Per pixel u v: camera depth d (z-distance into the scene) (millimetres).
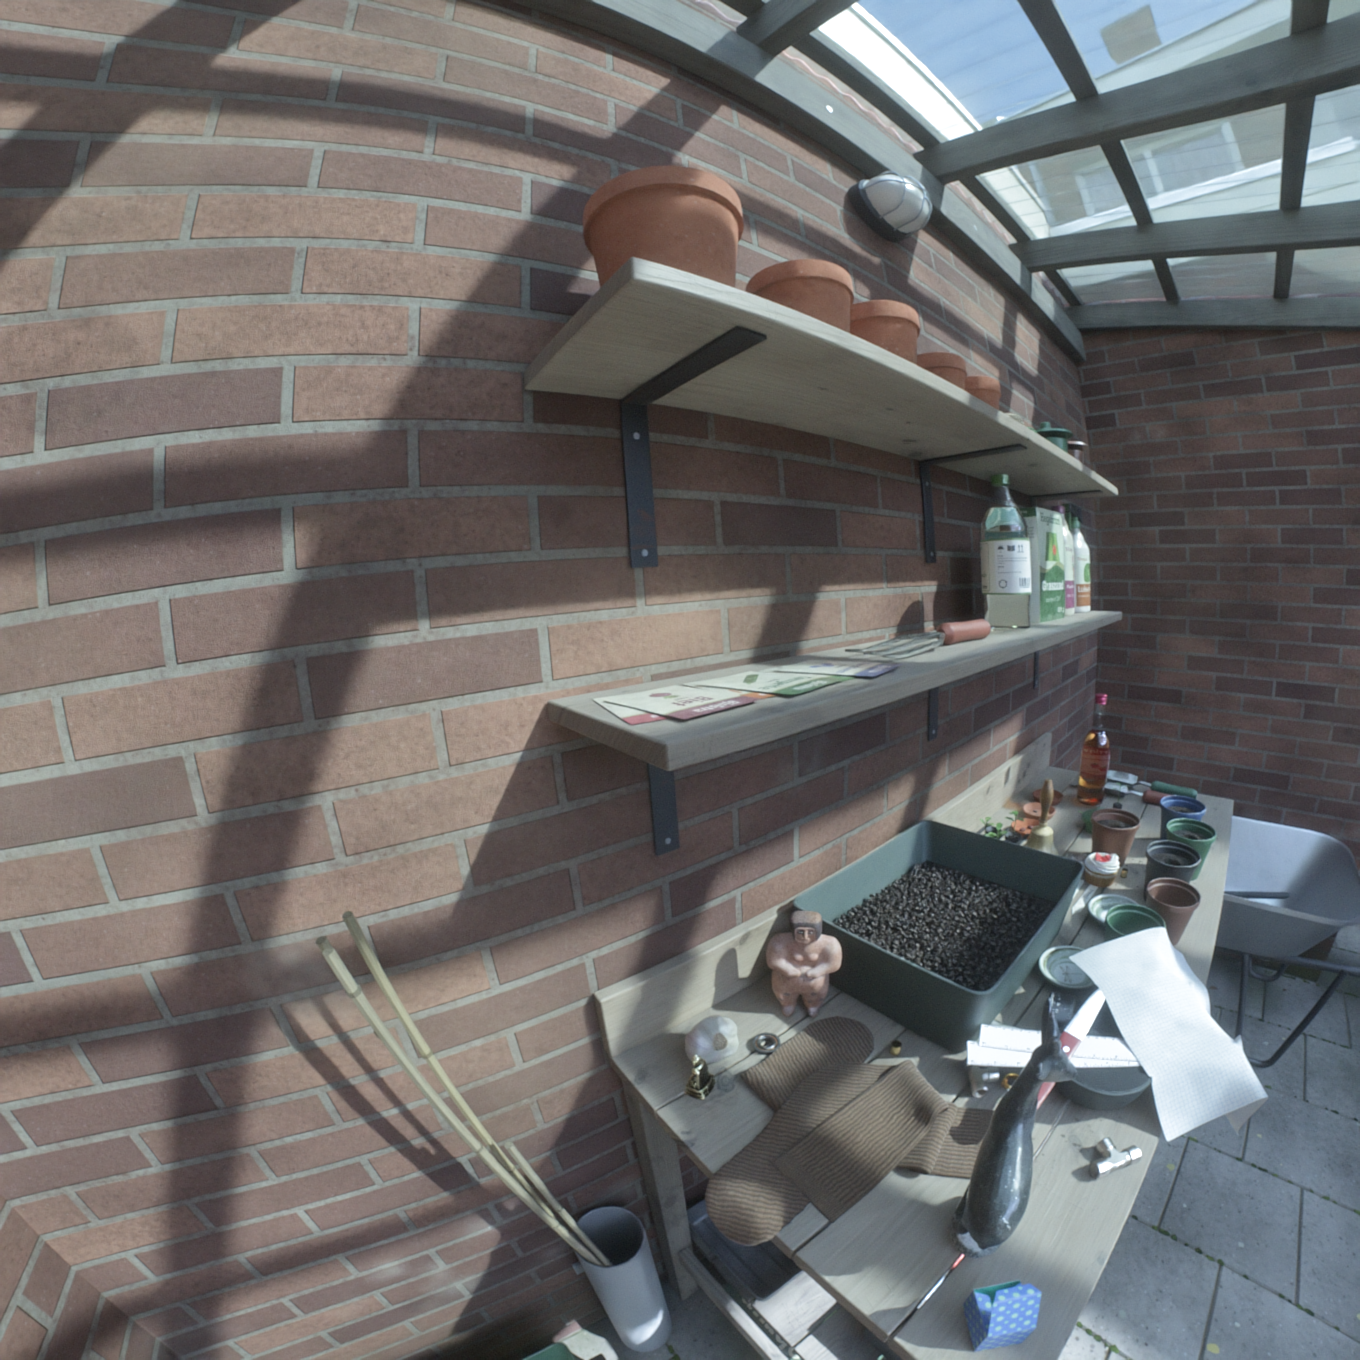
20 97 137
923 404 546
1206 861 711
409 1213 427
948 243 921
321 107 288
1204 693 1341
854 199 709
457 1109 468
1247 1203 500
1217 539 1235
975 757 1053
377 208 349
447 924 462
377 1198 405
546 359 409
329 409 366
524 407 465
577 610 518
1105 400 1454
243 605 346
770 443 642
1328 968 689
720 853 652
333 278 344
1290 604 1055
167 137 219
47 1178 199
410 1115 436
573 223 462
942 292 895
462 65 350
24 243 177
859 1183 352
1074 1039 402
